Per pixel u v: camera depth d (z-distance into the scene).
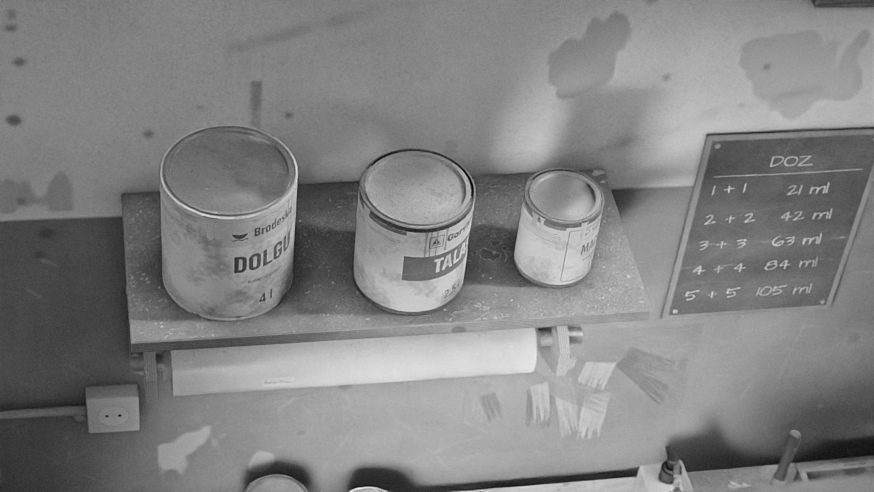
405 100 2.580
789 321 3.051
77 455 3.021
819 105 2.706
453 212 2.404
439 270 2.439
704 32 2.572
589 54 2.569
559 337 2.788
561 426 3.157
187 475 3.100
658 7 2.527
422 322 2.481
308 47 2.487
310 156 2.628
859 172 2.811
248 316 2.461
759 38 2.594
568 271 2.524
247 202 2.354
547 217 2.466
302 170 2.645
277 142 2.437
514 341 2.780
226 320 2.457
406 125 2.614
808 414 3.244
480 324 2.494
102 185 2.607
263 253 2.390
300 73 2.517
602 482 3.209
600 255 2.597
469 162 2.683
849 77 2.674
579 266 2.527
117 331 2.825
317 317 2.474
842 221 2.884
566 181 2.523
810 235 2.896
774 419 3.238
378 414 3.060
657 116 2.674
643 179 2.761
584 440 3.195
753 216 2.845
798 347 3.104
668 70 2.613
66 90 2.475
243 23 2.441
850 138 2.755
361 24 2.472
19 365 2.846
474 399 3.069
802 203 2.841
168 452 3.048
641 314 2.530
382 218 2.382
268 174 2.393
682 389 3.136
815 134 2.738
